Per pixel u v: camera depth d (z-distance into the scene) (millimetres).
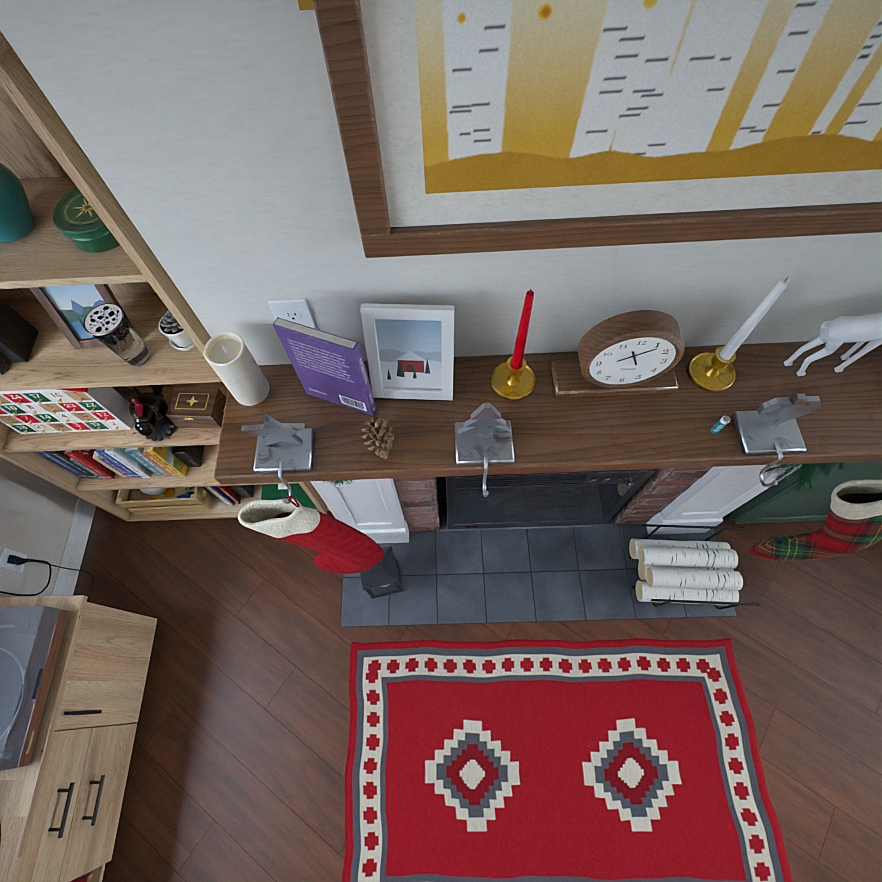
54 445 1610
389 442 982
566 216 767
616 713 1944
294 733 1970
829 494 1883
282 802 1878
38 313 1383
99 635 1767
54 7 532
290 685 2041
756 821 1786
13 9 533
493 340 1056
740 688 1960
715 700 1947
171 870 1809
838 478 1736
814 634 2032
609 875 1744
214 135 657
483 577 2184
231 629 2140
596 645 2046
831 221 765
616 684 1985
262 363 1113
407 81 592
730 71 589
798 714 1920
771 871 1729
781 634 2038
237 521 2337
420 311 894
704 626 2063
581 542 2226
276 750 1949
